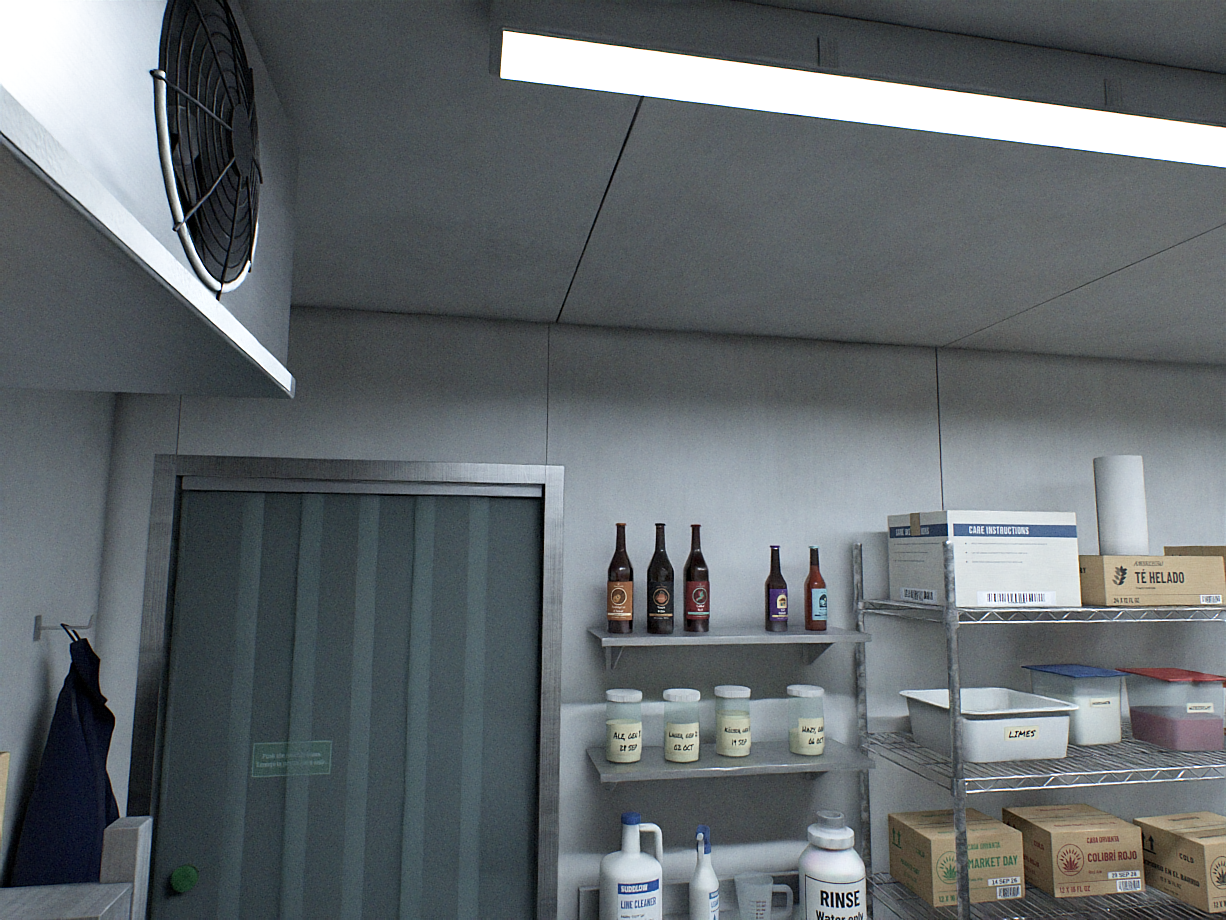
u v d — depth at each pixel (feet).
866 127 3.855
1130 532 6.946
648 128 3.879
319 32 3.179
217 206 3.073
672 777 6.119
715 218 4.912
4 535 4.903
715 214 4.855
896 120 3.347
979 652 7.620
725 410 7.403
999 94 3.175
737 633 6.566
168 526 6.341
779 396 7.528
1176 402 8.421
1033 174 4.317
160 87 2.127
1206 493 8.358
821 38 3.011
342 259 5.647
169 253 2.147
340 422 6.706
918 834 6.580
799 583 7.343
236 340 2.773
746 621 7.199
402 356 6.874
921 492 7.702
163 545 6.318
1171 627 8.077
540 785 6.668
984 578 6.244
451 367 6.946
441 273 5.916
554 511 6.967
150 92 2.100
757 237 5.202
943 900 6.374
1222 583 6.763
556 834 6.646
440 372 6.922
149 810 6.078
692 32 2.913
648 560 7.088
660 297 6.433
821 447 7.550
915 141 3.982
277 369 3.363
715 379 7.420
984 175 4.332
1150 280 5.956
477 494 6.956
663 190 4.539
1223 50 3.251
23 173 1.505
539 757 6.747
